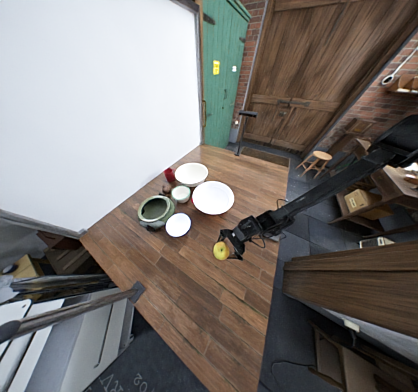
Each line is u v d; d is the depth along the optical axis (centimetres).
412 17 111.2
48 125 37.5
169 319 40.1
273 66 188.8
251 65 185.4
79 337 49.3
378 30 126.2
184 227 63.9
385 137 23.0
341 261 66.1
